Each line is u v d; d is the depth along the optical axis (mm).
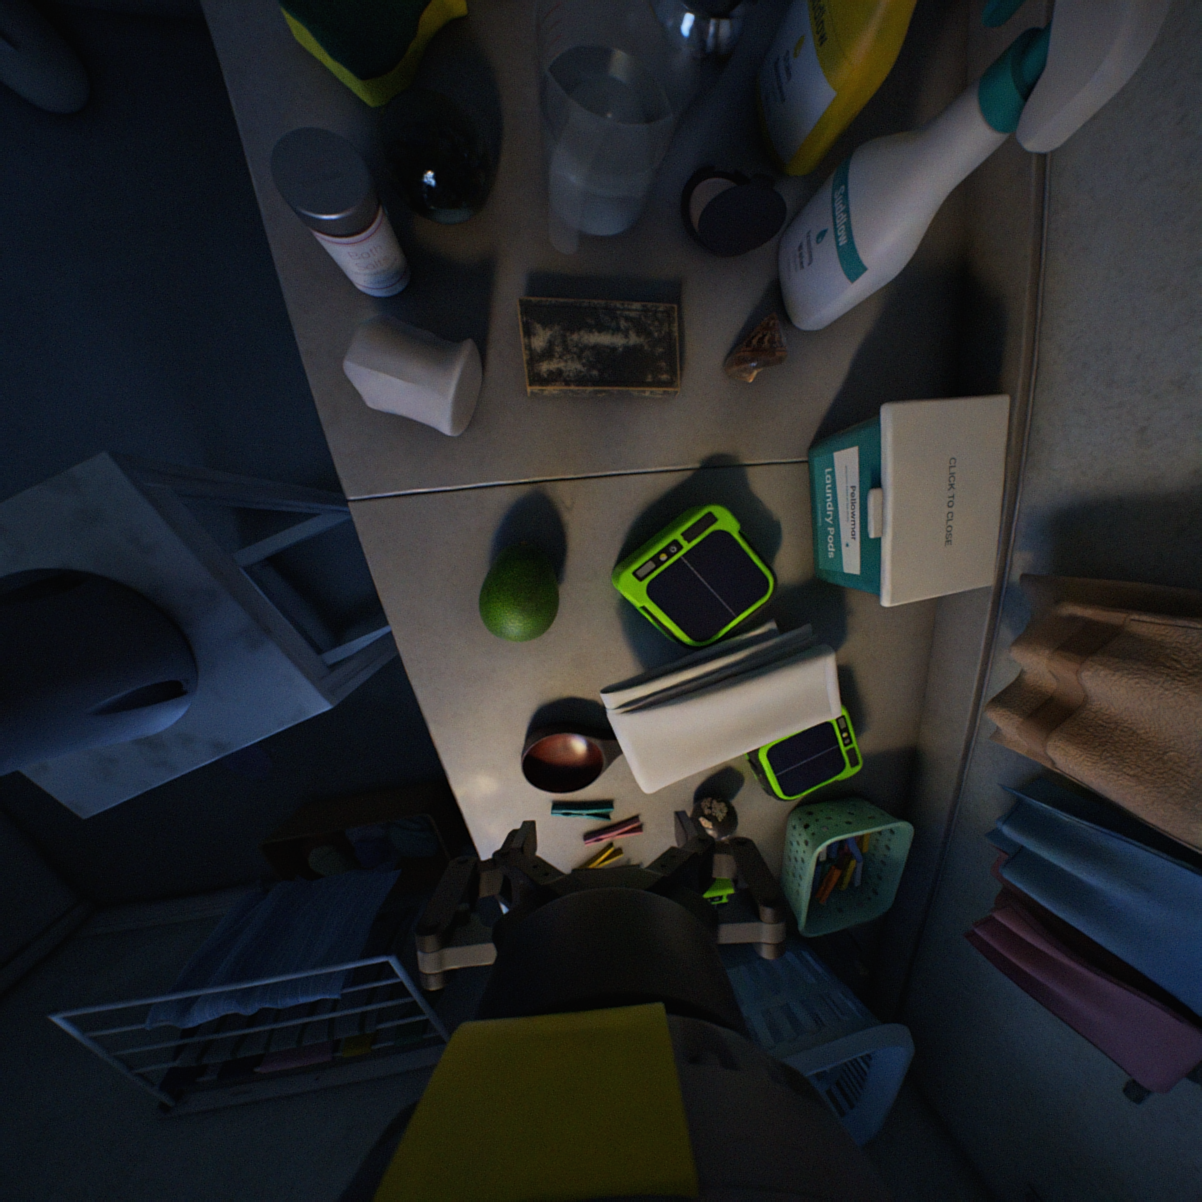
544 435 359
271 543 971
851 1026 489
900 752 591
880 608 497
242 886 1392
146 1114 753
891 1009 756
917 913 647
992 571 363
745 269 346
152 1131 725
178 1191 639
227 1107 770
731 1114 54
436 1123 50
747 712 411
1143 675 256
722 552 384
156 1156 687
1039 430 372
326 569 1136
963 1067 606
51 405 874
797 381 389
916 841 625
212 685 474
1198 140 226
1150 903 281
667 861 178
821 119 270
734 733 412
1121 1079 378
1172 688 243
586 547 400
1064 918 335
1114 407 313
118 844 1256
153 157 769
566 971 95
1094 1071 405
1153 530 308
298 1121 748
